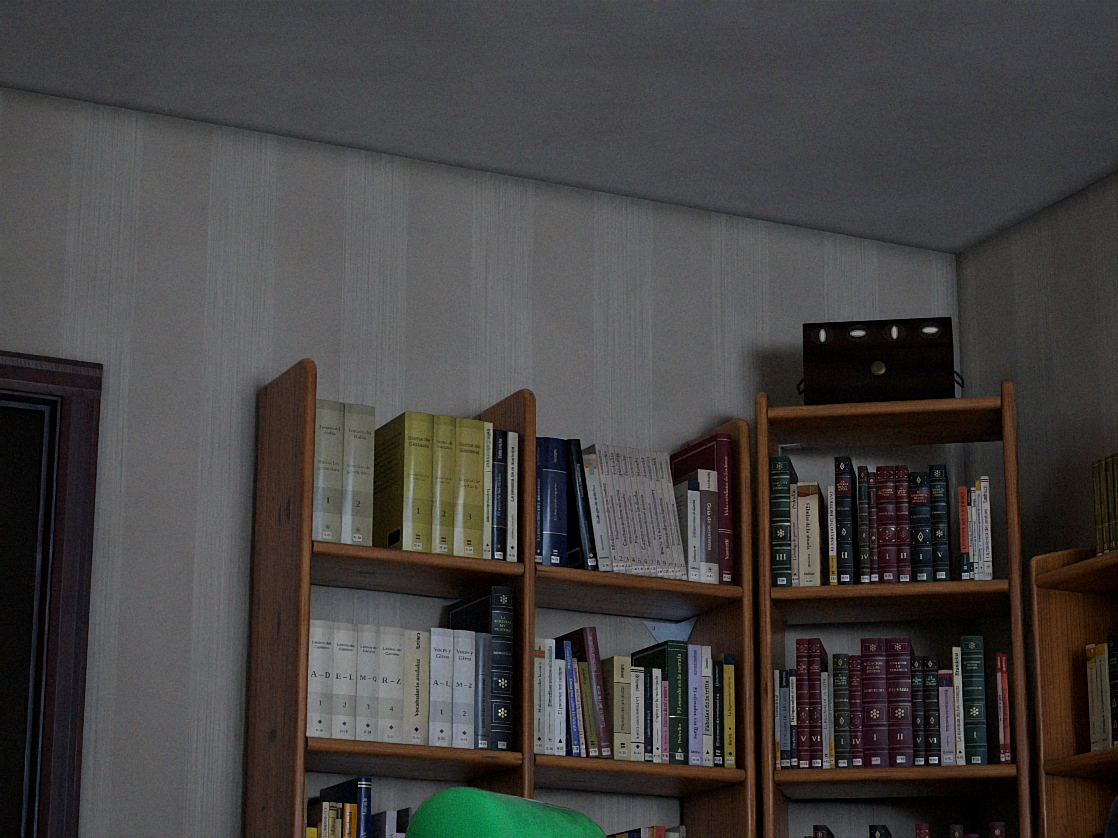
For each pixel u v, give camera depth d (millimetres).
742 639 4839
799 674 4829
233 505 4736
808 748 4790
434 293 5022
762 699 4814
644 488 4829
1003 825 4688
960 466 5469
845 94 4755
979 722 4742
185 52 4585
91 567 4575
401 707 4516
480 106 4818
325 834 4398
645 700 4726
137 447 4682
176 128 4868
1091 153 5029
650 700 4730
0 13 4429
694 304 5276
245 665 4671
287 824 4382
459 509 4655
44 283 4680
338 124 4905
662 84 4715
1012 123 4885
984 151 5022
